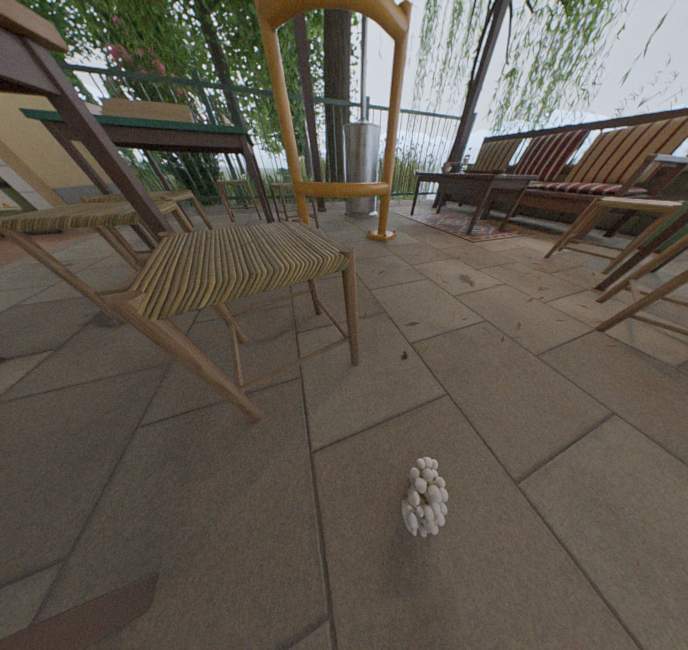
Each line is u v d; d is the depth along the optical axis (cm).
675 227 68.5
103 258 111.0
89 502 30.8
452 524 29.6
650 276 103.6
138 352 55.7
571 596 24.7
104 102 81.5
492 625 23.0
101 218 47.9
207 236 34.3
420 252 126.9
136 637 22.1
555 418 42.6
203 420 41.1
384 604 24.0
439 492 27.1
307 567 26.1
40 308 71.8
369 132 168.6
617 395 47.3
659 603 24.4
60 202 135.9
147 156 134.6
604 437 39.7
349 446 37.7
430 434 39.6
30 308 71.7
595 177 157.6
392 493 32.3
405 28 83.3
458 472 34.7
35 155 126.4
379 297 82.0
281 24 77.4
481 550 27.6
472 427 40.8
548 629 22.9
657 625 23.2
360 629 22.7
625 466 35.8
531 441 38.9
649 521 30.2
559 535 28.8
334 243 32.3
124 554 26.8
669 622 23.4
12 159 117.7
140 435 38.6
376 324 67.6
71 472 33.8
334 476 33.9
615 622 23.3
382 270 104.1
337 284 90.6
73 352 55.3
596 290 90.1
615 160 146.9
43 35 25.8
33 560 26.2
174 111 89.4
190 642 21.9
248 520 29.5
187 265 24.1
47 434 38.5
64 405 43.1
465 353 57.5
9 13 22.5
